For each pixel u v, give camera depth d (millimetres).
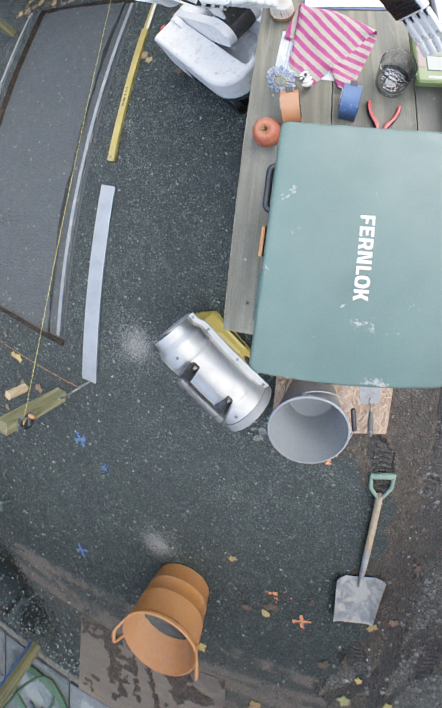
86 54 1945
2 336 1218
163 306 1253
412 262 339
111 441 964
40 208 1556
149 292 1286
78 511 760
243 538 709
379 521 694
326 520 729
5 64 2056
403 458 829
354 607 470
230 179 1459
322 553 643
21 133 1800
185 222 1404
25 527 675
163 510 788
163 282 1300
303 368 305
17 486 798
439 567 523
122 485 849
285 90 686
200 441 962
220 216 1396
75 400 1062
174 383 1095
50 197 1575
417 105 655
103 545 669
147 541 697
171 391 1078
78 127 1744
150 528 735
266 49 761
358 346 308
